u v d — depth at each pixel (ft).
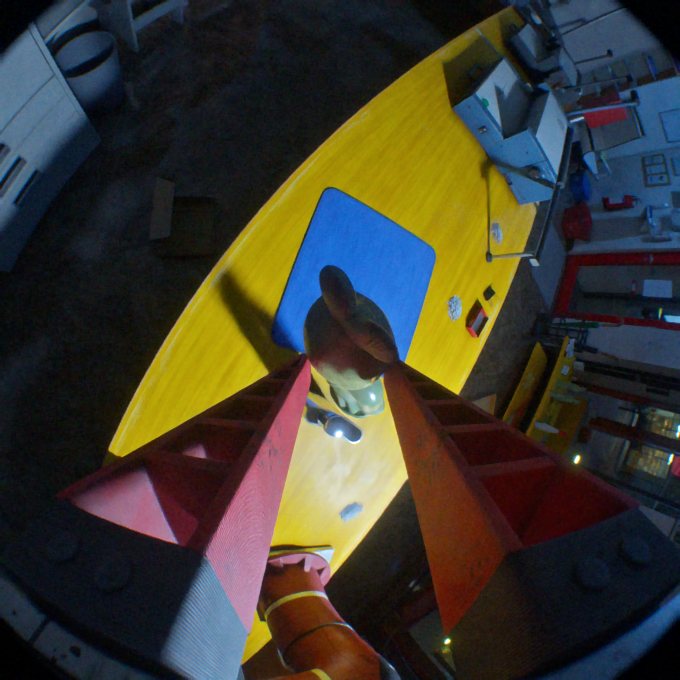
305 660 0.856
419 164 1.616
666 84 3.076
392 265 1.608
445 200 1.739
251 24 3.157
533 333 7.403
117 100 2.560
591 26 1.854
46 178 2.033
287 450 0.214
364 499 1.777
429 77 1.571
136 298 3.394
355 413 0.992
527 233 2.228
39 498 2.762
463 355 1.979
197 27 2.783
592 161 6.415
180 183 3.400
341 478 1.669
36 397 2.776
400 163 1.556
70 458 3.074
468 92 1.570
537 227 7.239
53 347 2.877
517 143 1.596
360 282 1.535
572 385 5.506
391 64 4.468
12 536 2.370
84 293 3.030
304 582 1.382
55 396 2.936
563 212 8.153
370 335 0.217
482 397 6.570
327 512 1.664
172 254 3.384
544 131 1.578
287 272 1.370
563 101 2.175
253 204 3.913
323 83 3.983
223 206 3.732
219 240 3.792
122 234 3.164
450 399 0.212
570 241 8.408
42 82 1.039
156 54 2.659
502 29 1.971
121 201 3.067
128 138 2.893
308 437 1.535
